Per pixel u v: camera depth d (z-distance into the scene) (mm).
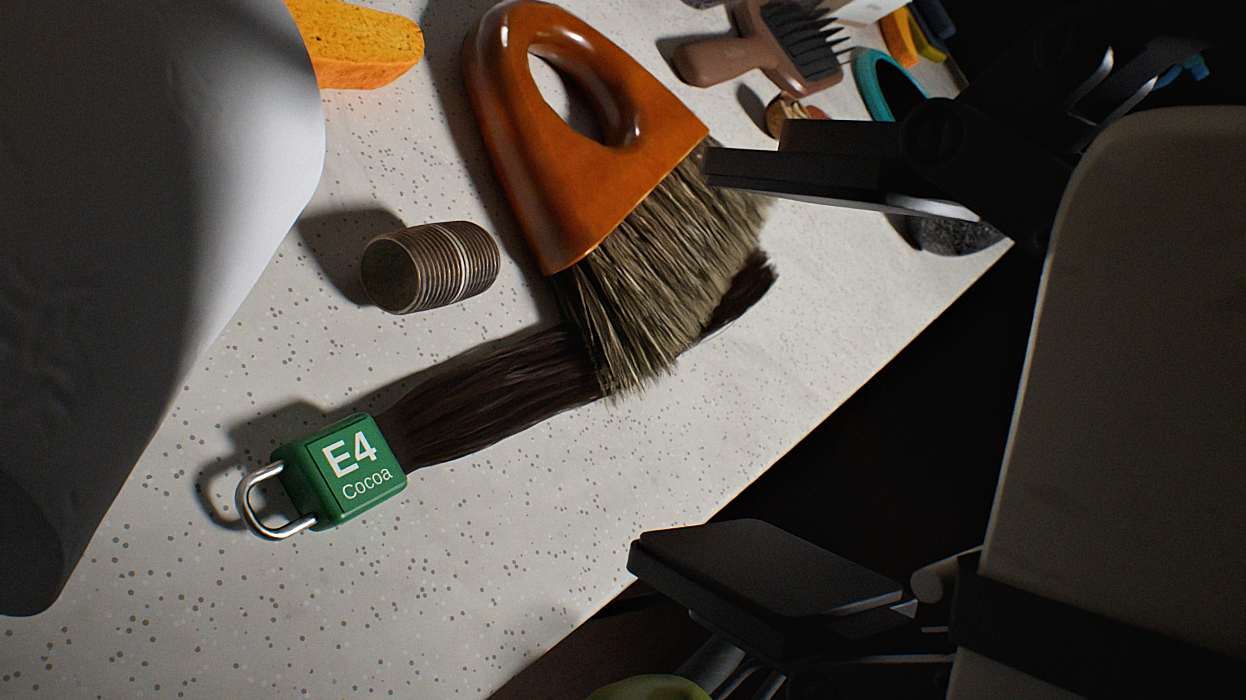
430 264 250
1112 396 92
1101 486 90
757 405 386
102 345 105
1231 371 82
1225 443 80
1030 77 120
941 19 1005
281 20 151
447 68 345
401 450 231
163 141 120
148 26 124
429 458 236
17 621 150
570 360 304
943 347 2949
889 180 129
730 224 401
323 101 286
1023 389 103
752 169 148
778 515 1774
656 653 1341
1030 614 93
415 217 292
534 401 280
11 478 88
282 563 198
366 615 207
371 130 297
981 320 3413
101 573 167
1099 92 119
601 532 280
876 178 128
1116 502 89
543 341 297
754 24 595
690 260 364
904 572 2026
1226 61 1083
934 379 2751
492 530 249
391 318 263
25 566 107
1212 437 82
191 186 124
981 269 754
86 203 106
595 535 278
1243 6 101
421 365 262
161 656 167
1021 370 3499
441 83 337
